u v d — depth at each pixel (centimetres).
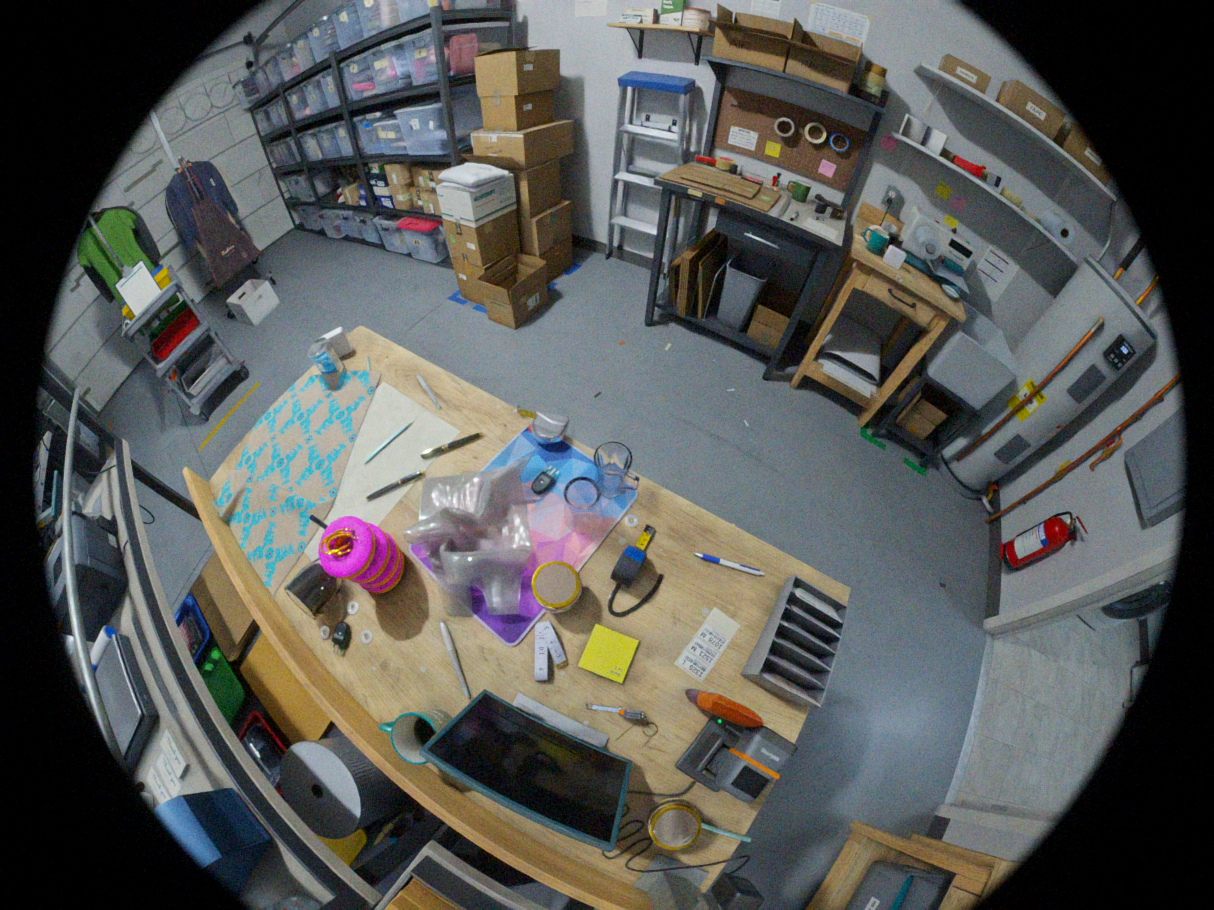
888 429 188.0
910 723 106.9
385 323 215.3
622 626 59.4
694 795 44.6
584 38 131.0
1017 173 75.2
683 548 66.9
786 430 182.4
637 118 165.3
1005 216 94.0
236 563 51.7
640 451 171.8
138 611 37.8
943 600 135.4
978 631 125.2
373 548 51.0
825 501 162.2
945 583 139.9
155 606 38.8
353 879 25.6
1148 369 52.7
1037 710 95.0
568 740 46.3
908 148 104.9
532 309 215.3
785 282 204.3
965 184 98.5
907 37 62.4
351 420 77.9
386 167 189.8
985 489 168.6
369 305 226.6
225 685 82.2
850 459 175.4
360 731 40.4
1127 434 65.0
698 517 70.1
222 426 169.1
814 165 139.2
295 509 64.8
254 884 18.0
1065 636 114.0
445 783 42.6
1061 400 94.4
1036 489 120.6
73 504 31.8
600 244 254.5
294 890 20.3
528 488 71.3
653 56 129.1
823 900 63.4
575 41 134.1
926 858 46.7
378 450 73.6
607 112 168.9
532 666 55.2
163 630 36.8
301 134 184.7
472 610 58.9
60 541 25.9
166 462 151.7
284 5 109.5
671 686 54.4
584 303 226.6
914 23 54.9
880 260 119.2
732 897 22.4
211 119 145.8
